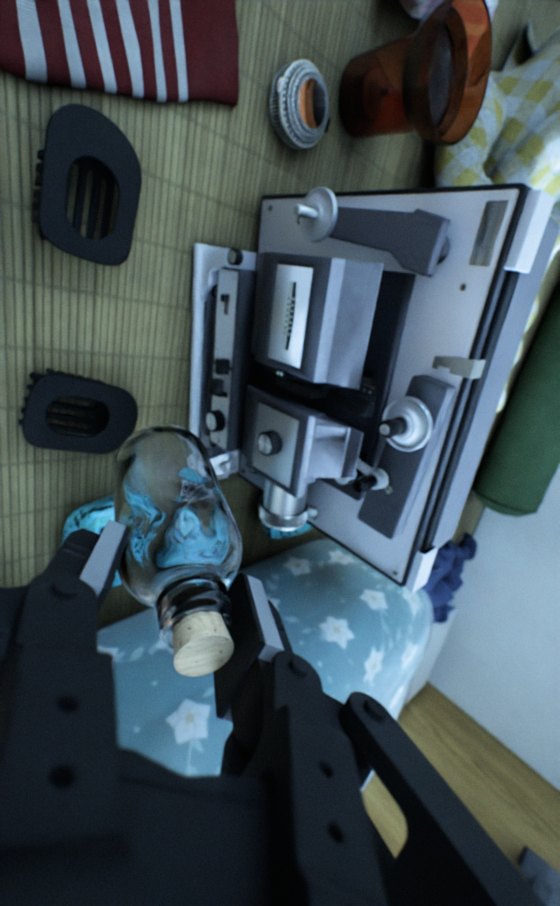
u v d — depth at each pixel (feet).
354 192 1.023
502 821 3.962
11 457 1.087
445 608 3.793
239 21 1.061
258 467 1.235
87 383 1.055
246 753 0.292
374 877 0.166
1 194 0.882
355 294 0.911
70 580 0.258
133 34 0.901
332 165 1.411
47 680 0.171
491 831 3.862
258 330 1.111
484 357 0.898
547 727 4.389
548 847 3.851
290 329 1.023
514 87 1.719
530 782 4.372
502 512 3.483
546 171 1.711
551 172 1.747
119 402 1.133
